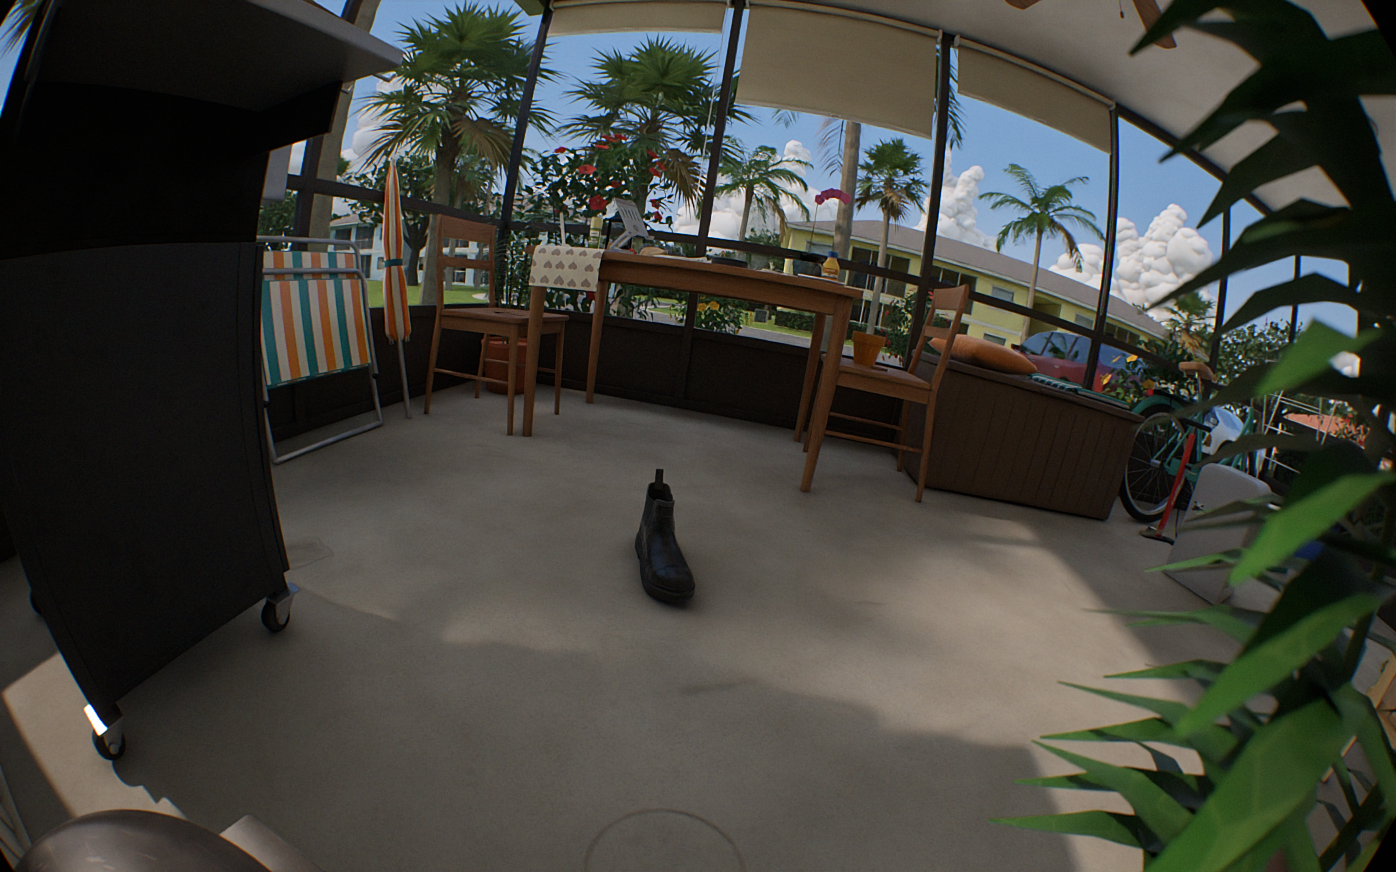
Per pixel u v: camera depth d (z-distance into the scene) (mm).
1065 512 1873
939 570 1238
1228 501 1021
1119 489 1871
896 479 2010
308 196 1208
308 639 620
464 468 1451
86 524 248
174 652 373
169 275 338
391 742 500
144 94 196
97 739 193
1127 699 89
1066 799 471
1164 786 89
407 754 491
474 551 1021
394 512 1101
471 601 852
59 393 203
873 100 2048
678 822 488
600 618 886
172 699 368
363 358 1561
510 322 1703
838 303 1521
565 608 895
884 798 533
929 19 1775
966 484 1897
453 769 494
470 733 561
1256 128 956
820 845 461
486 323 1747
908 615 1011
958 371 1774
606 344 2688
